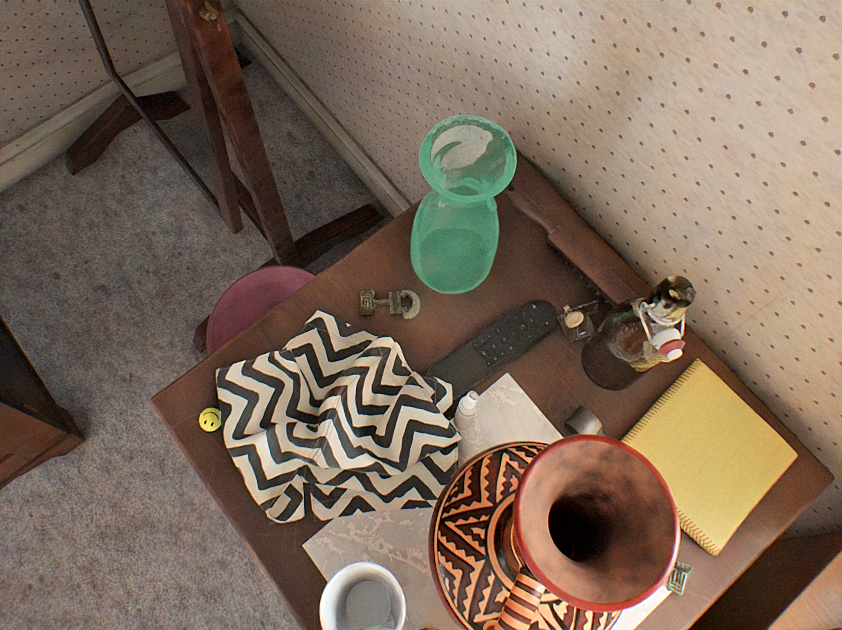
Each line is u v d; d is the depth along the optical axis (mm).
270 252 1811
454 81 1197
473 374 970
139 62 1375
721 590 896
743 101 731
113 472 1625
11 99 1700
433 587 891
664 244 989
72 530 1582
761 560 1142
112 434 1653
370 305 993
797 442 958
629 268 1041
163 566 1558
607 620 776
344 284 1028
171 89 1292
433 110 1329
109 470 1626
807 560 1007
